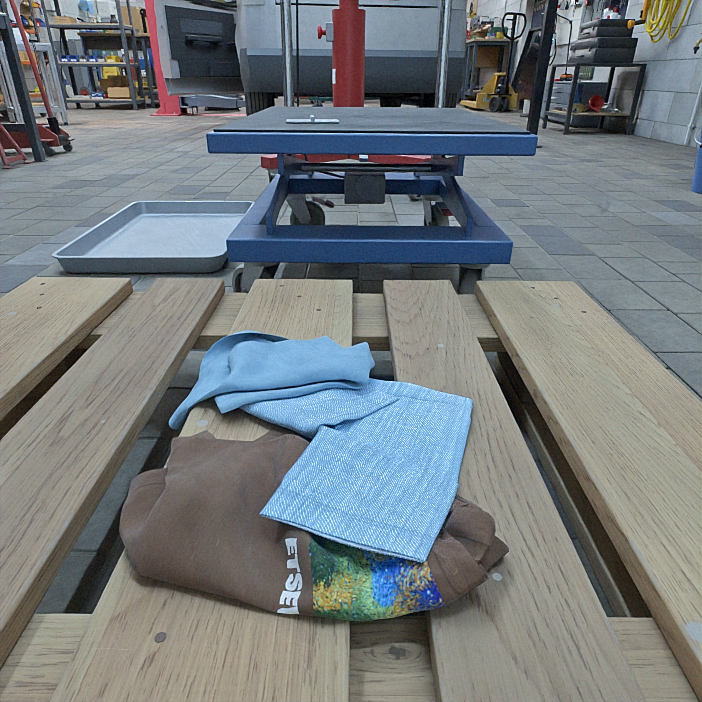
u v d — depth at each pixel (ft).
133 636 0.919
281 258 2.892
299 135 2.565
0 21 7.823
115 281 2.480
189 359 2.796
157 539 1.007
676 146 11.537
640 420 1.508
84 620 1.023
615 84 14.741
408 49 11.545
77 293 2.342
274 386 1.540
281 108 4.172
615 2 16.086
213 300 2.338
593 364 1.799
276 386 1.542
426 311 2.192
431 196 4.625
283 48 4.351
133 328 2.025
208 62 14.834
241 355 1.666
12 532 1.124
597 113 13.640
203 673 0.863
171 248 4.512
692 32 11.402
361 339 2.155
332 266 4.157
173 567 0.986
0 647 0.931
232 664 0.876
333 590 0.959
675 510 1.195
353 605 0.941
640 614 1.404
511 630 0.934
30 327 2.027
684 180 7.748
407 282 2.497
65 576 1.583
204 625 0.938
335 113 3.685
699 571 1.048
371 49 11.447
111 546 1.688
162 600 0.982
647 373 1.747
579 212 5.876
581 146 11.406
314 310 2.193
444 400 1.567
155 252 4.408
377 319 2.291
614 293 3.686
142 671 0.865
